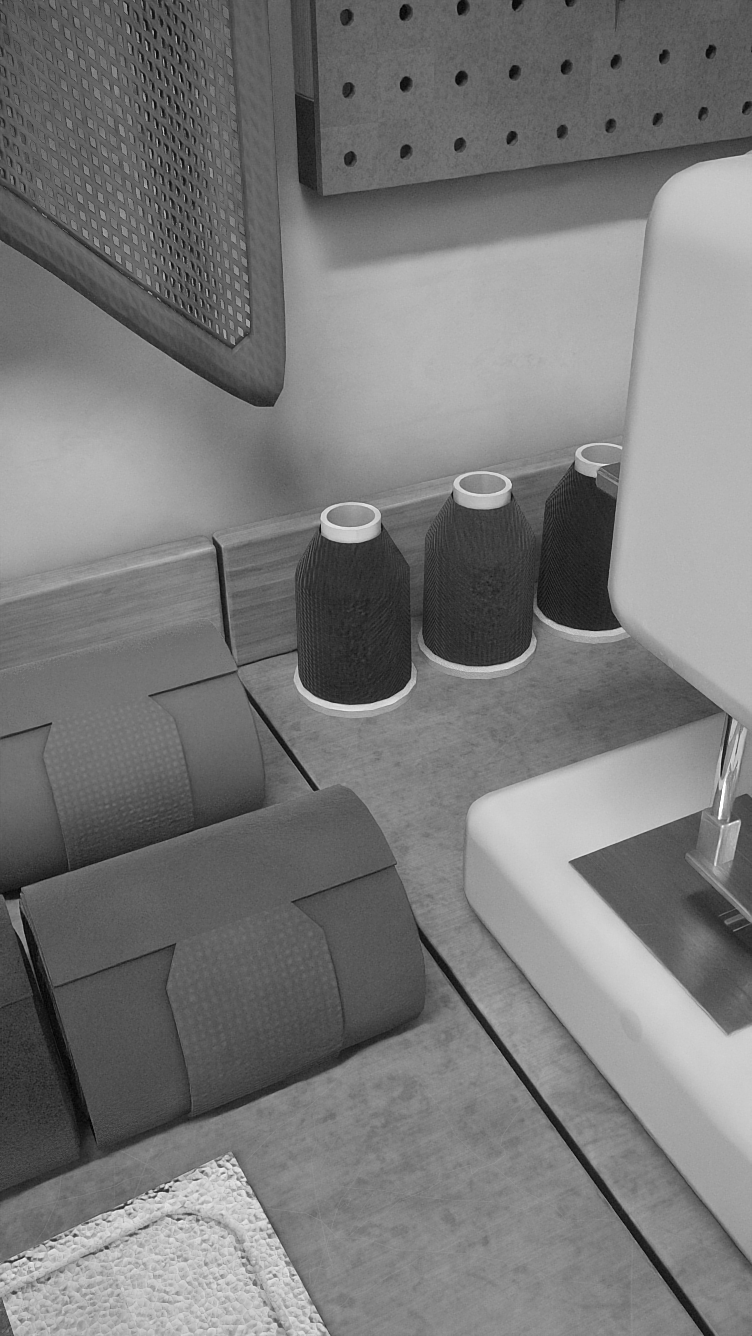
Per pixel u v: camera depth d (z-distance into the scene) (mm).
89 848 467
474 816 436
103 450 542
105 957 359
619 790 438
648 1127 374
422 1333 341
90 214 430
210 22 421
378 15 474
